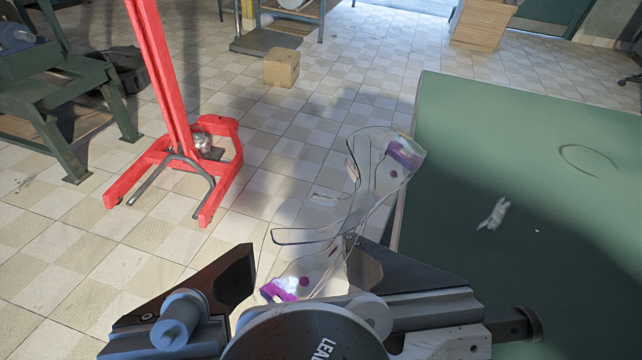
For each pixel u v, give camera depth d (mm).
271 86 2183
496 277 299
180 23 2924
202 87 2081
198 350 102
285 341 74
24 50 1155
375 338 88
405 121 2006
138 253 1143
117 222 1233
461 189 388
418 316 109
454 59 2908
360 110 2055
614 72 3061
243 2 2802
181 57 2388
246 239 1232
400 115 2056
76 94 1225
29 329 927
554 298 289
